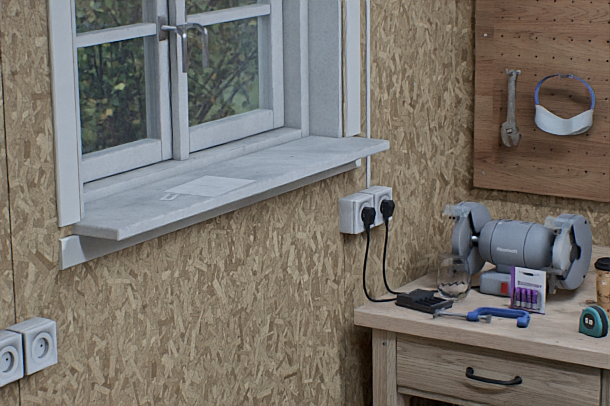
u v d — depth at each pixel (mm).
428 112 4299
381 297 4057
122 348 3279
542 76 4230
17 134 2943
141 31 3452
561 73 4198
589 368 3668
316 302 3913
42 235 3032
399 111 4163
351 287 4051
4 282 2957
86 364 3186
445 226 4459
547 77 4169
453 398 3899
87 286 3162
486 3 4279
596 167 4195
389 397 3998
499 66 4293
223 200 3324
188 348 3477
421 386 3932
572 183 4241
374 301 4010
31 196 2994
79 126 3095
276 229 3724
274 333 3766
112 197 3314
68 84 3036
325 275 3935
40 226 3024
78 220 3104
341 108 3920
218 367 3583
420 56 4226
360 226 3956
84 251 3130
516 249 4001
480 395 3844
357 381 4130
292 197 3768
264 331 3728
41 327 2984
